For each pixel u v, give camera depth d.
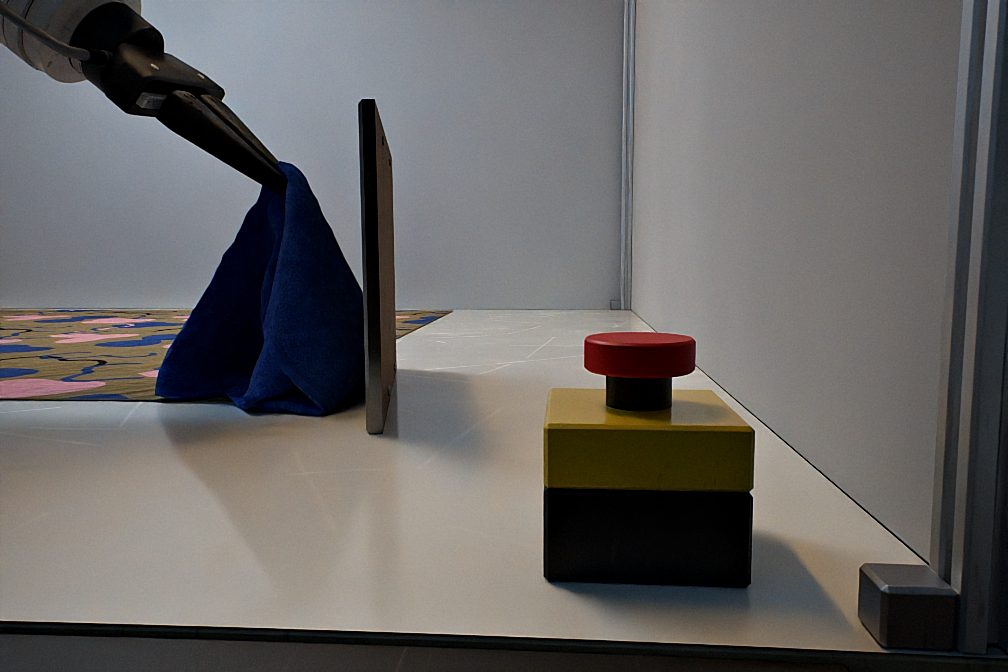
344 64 1.486
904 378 0.282
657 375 0.254
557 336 1.002
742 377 0.538
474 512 0.318
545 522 0.248
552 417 0.254
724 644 0.210
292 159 1.515
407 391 0.602
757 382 0.496
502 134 1.475
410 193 1.503
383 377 0.478
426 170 1.495
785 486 0.352
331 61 1.487
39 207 1.570
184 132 0.545
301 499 0.336
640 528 0.245
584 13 1.438
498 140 1.477
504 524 0.304
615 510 0.245
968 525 0.201
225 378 0.598
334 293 0.554
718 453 0.240
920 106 0.271
